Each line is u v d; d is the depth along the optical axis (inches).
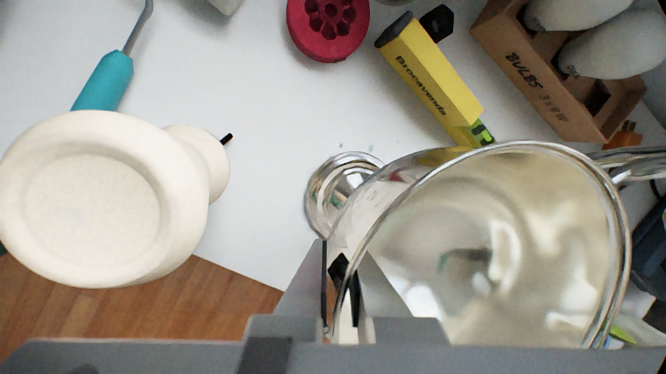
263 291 44.78
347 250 4.22
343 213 5.06
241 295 44.12
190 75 9.54
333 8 9.20
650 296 18.11
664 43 8.31
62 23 8.50
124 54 8.44
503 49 10.97
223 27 9.42
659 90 13.90
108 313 40.28
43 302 38.06
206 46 9.44
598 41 9.34
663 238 14.85
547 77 10.83
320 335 2.57
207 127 10.04
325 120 10.89
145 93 9.37
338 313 3.70
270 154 10.74
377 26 10.49
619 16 8.99
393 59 10.41
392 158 11.87
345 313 6.55
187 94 9.65
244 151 10.51
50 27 8.46
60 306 38.65
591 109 13.34
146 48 9.09
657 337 15.08
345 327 6.27
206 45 9.43
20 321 37.99
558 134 13.43
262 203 11.11
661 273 15.26
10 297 37.04
